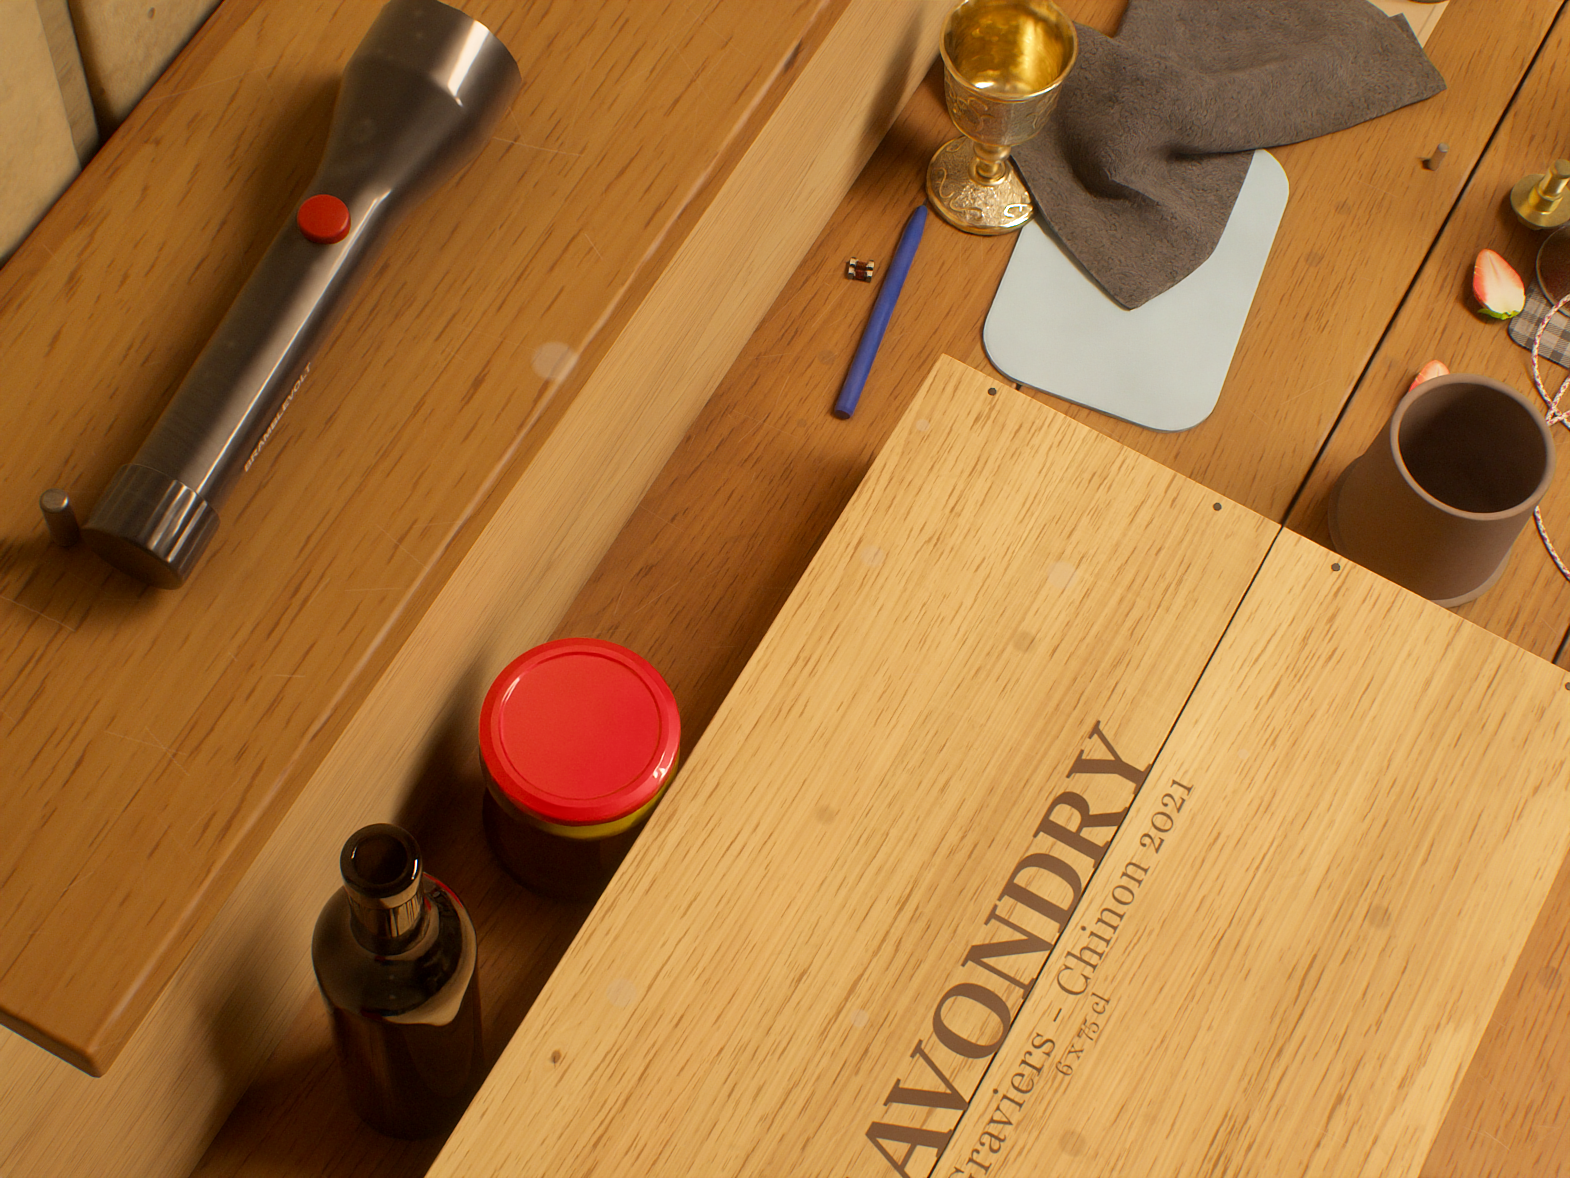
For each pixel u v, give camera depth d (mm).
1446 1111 1151
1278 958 1173
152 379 651
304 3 699
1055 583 1238
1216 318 1432
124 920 596
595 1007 1138
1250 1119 1142
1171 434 1405
